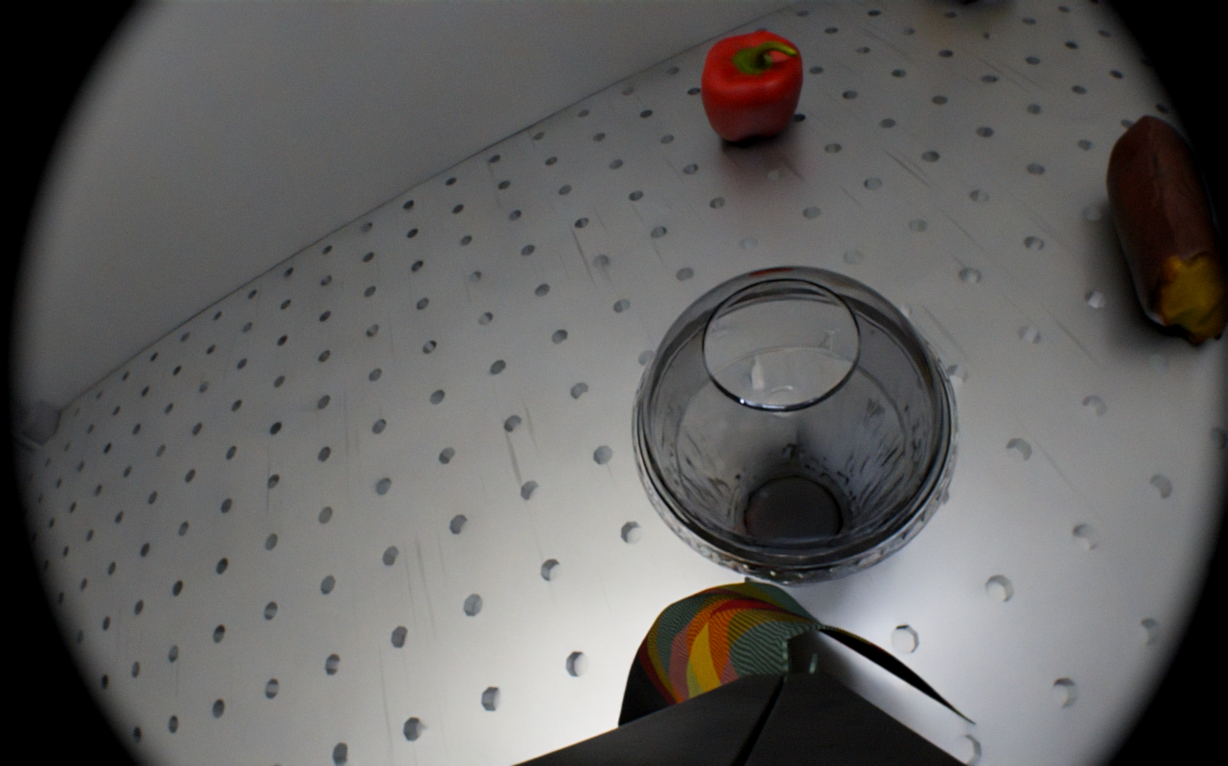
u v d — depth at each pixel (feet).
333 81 1.483
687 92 1.639
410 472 1.192
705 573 0.899
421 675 0.945
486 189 1.680
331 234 1.838
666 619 0.637
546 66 1.670
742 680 0.227
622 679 0.850
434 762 0.858
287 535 1.204
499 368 1.310
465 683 0.917
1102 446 0.802
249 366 1.591
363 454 1.261
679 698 0.603
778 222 1.253
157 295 1.749
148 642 1.164
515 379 1.241
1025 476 0.821
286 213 1.726
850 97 1.447
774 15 1.749
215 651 1.096
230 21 1.260
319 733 0.937
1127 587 0.691
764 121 1.322
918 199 1.169
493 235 1.546
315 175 1.670
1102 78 1.199
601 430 1.103
